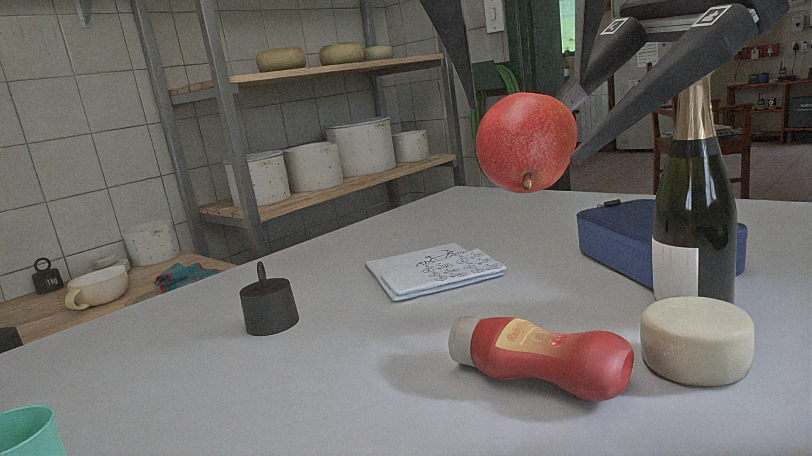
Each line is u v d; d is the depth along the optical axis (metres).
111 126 1.482
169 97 1.545
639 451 0.440
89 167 1.453
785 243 0.812
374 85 2.119
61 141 1.400
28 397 0.683
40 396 0.681
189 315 0.879
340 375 0.626
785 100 5.248
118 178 1.507
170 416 0.593
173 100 1.540
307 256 1.104
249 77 1.337
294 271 1.022
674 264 0.611
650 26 0.426
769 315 0.617
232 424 0.561
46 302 1.269
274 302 0.754
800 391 0.482
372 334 0.717
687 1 0.381
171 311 0.909
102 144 1.470
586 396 0.487
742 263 0.714
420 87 2.143
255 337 0.760
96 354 0.782
